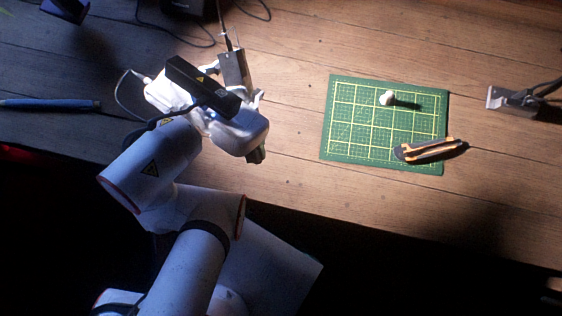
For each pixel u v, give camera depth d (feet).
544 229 2.944
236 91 2.146
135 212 1.784
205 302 1.530
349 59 3.174
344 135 3.060
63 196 5.957
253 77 3.153
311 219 5.883
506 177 3.010
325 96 3.124
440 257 5.782
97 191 5.967
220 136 1.934
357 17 3.234
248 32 3.216
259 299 2.862
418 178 3.012
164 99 2.015
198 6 3.091
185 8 3.110
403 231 2.948
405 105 3.097
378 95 3.112
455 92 3.124
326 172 3.024
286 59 3.176
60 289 5.734
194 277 1.545
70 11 2.880
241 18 3.237
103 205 5.931
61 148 3.065
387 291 5.707
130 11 3.253
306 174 3.022
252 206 5.919
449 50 3.182
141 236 5.853
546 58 3.168
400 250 5.802
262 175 3.022
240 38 3.208
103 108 3.116
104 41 3.211
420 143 3.001
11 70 3.174
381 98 3.077
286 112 3.103
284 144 3.061
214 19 3.237
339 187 3.004
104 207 5.926
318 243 5.825
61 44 3.209
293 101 3.118
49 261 5.799
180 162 1.831
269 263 2.904
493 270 5.746
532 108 2.915
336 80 3.134
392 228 2.952
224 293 2.735
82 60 3.207
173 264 1.588
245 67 2.136
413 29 3.214
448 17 3.231
